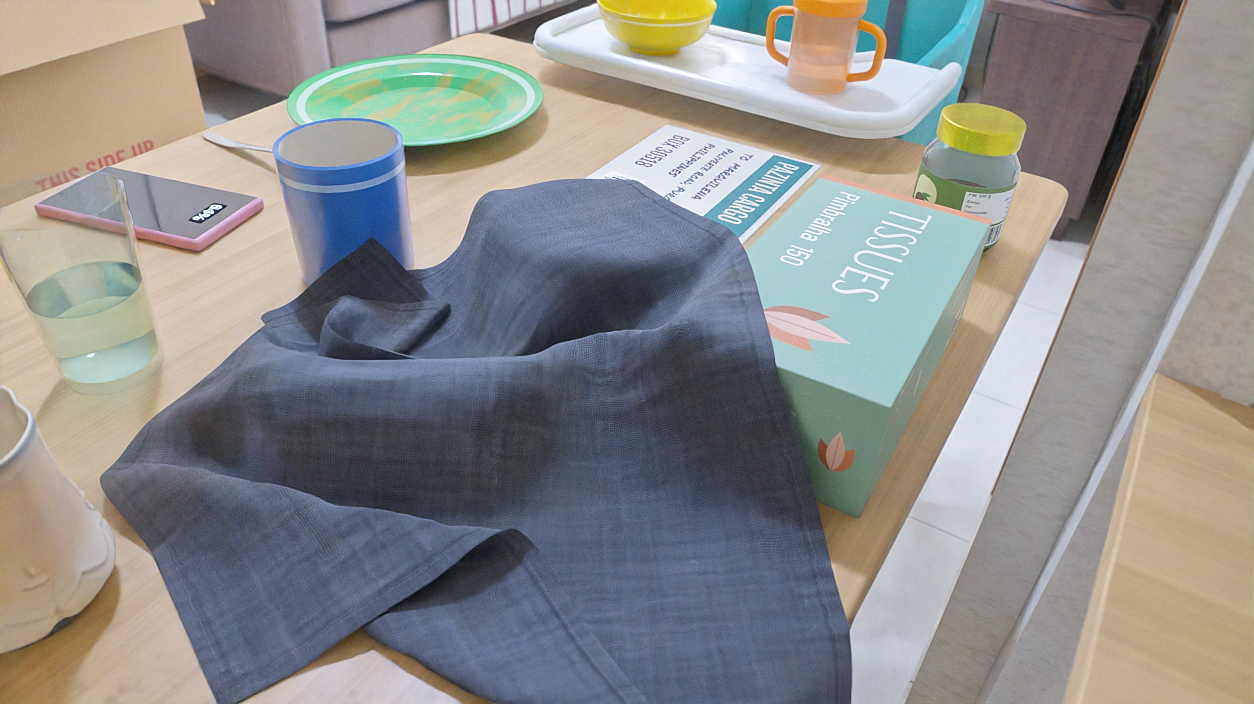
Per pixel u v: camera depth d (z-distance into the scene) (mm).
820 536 420
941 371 545
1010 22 2045
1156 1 2113
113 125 2001
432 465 427
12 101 1795
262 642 370
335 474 425
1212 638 248
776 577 410
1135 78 2464
